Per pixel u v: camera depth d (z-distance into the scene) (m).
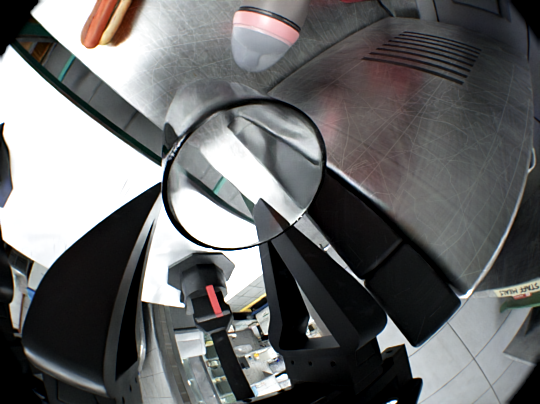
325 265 0.064
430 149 0.078
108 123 0.205
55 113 0.117
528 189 0.138
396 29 0.153
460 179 0.062
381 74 0.125
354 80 0.140
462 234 0.053
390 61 0.127
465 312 0.288
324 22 0.190
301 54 0.216
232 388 0.239
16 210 0.105
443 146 0.073
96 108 0.608
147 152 0.269
